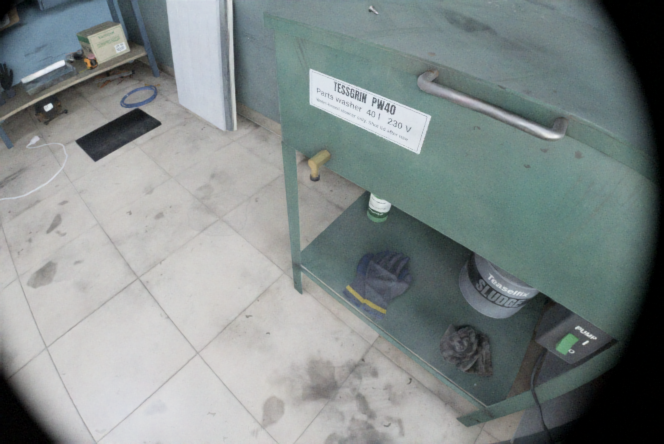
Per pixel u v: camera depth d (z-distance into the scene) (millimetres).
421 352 768
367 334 1002
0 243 1244
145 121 1857
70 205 1408
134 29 2329
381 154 462
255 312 1057
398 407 849
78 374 893
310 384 899
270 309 1065
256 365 938
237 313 1055
